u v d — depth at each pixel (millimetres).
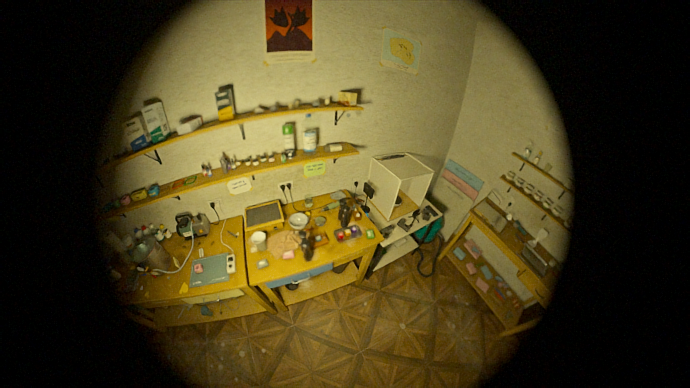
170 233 917
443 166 2037
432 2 652
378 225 1321
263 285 886
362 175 1493
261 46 617
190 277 724
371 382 826
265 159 950
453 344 970
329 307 1411
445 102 1358
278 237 1048
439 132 1593
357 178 1478
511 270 1177
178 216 846
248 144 930
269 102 835
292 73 782
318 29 659
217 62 569
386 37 797
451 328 1105
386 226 1312
